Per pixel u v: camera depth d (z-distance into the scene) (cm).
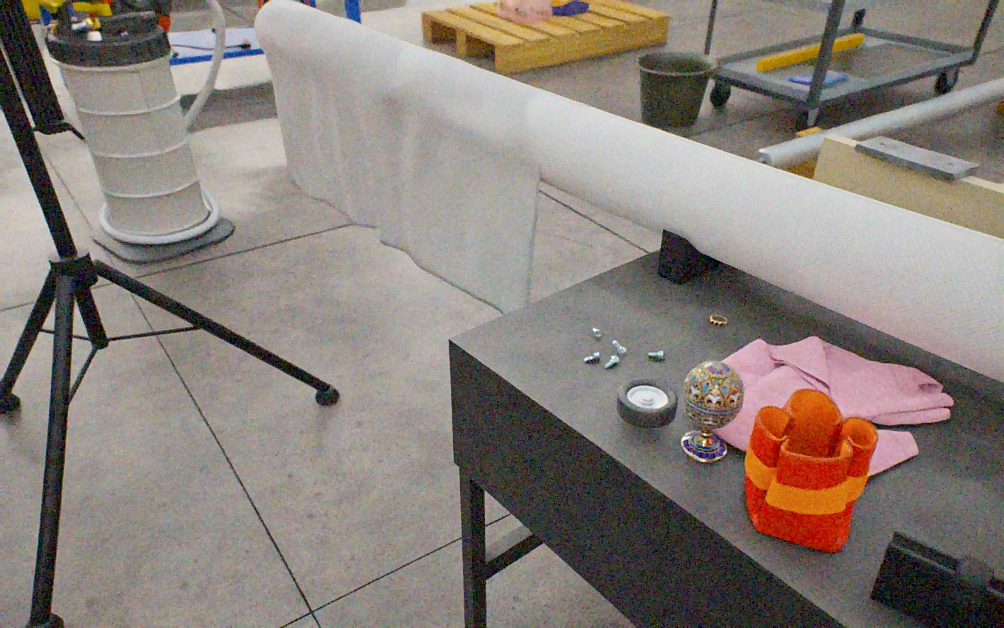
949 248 86.5
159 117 225.0
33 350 200.2
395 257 238.8
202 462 166.3
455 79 140.4
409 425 174.9
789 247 96.3
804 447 78.7
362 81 156.2
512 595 138.3
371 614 135.6
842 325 102.6
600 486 86.1
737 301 107.5
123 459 167.5
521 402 92.4
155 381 189.1
